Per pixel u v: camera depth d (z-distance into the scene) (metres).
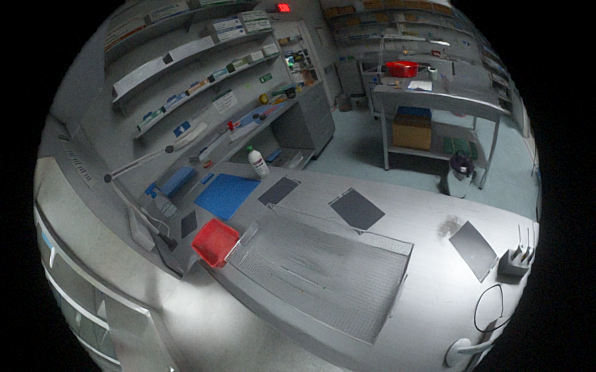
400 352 0.249
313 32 2.656
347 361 0.285
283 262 0.543
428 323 0.264
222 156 1.342
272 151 2.559
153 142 1.344
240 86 1.913
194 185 1.185
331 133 2.531
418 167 1.707
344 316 0.367
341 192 0.655
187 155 1.623
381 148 2.154
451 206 0.428
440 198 0.465
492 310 0.163
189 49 1.091
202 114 1.662
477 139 1.228
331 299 0.413
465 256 0.315
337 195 0.652
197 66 1.441
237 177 1.006
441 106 1.005
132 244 0.465
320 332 0.360
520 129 0.986
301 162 2.197
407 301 0.328
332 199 0.648
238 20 1.299
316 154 2.355
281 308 0.440
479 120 1.724
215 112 1.770
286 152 2.286
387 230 0.483
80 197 0.283
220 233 0.733
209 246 0.702
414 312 0.301
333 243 0.527
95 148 0.902
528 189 0.652
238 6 1.269
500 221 0.291
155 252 0.639
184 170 1.373
